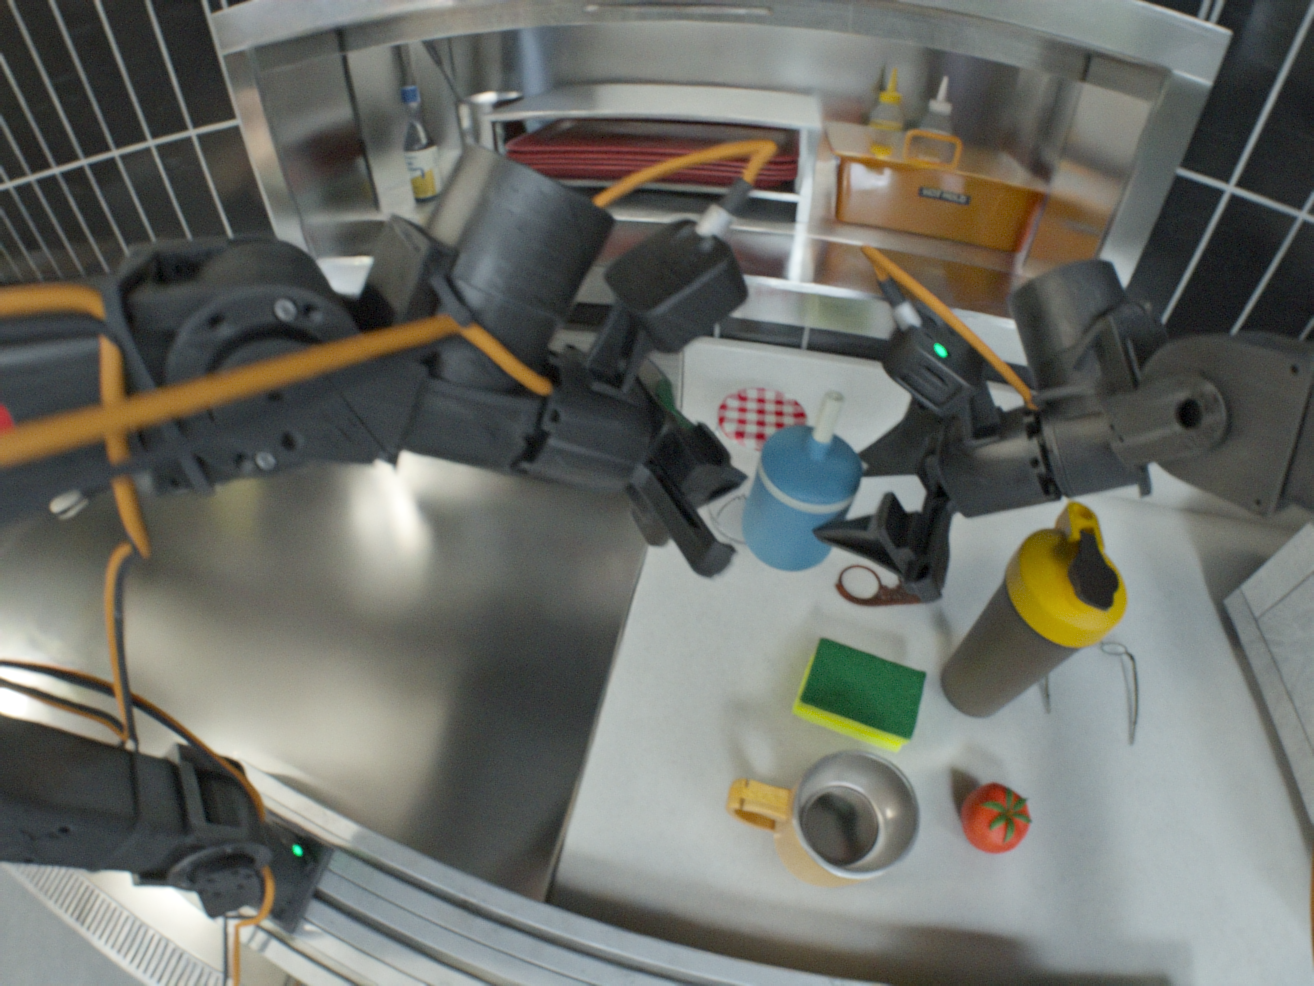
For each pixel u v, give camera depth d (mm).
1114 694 450
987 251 685
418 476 661
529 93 982
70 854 157
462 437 193
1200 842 337
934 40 478
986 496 277
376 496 636
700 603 541
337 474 662
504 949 294
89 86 489
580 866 369
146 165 575
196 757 241
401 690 465
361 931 291
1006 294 585
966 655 423
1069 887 333
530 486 650
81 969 742
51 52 453
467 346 170
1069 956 296
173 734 408
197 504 620
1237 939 276
